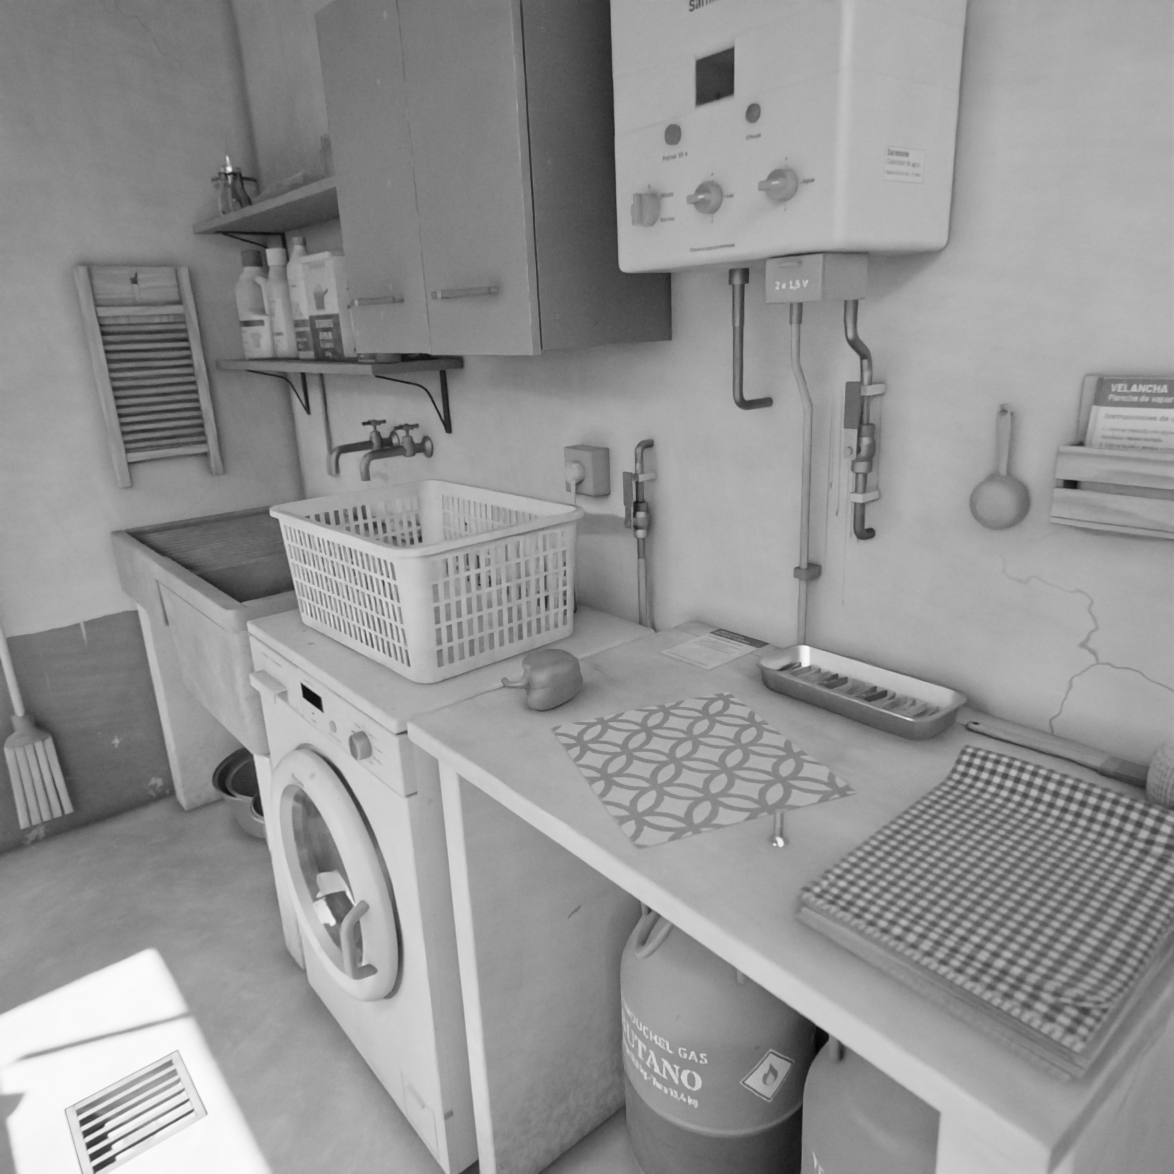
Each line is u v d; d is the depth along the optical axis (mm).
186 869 2338
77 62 2216
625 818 918
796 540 1295
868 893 728
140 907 2194
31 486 2327
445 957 1342
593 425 1602
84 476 2400
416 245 1415
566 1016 1427
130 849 2443
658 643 1405
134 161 2332
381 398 2237
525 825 1285
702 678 1262
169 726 2537
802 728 1098
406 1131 1551
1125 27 853
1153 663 955
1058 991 619
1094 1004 599
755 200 961
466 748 1088
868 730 1085
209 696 1979
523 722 1151
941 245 1014
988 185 979
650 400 1471
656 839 879
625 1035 1345
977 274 1009
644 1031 1271
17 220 2200
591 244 1264
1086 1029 592
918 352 1084
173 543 2365
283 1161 1509
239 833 2492
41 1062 1744
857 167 887
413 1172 1477
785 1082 1252
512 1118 1393
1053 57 905
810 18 867
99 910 2191
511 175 1186
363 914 1337
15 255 2211
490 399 1848
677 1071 1243
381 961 1371
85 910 2194
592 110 1220
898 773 983
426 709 1231
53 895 2261
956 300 1034
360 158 1493
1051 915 694
